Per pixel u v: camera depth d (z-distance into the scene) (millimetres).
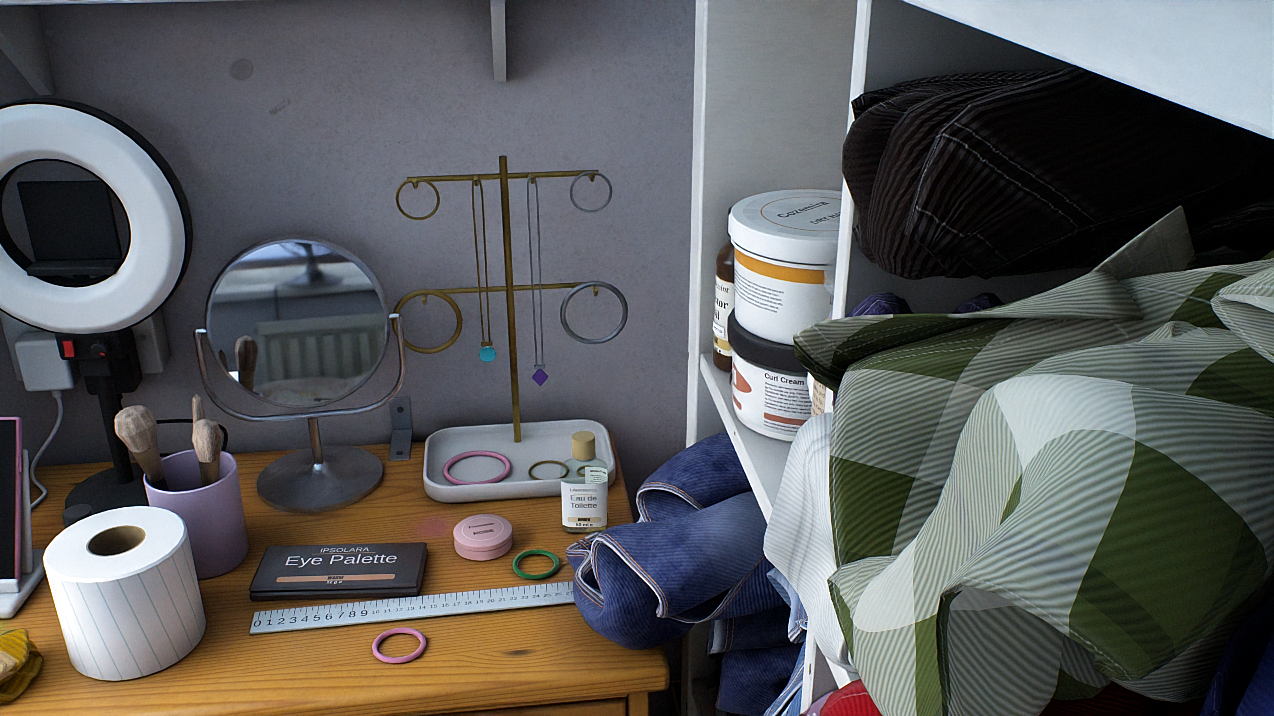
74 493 1137
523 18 1109
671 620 918
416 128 1141
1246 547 261
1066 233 435
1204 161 434
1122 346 334
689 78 1156
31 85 1053
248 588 1014
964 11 382
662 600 832
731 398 868
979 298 505
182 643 922
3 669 869
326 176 1150
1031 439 293
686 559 840
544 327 1253
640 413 1315
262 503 1144
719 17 830
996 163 429
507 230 1136
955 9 389
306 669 915
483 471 1185
